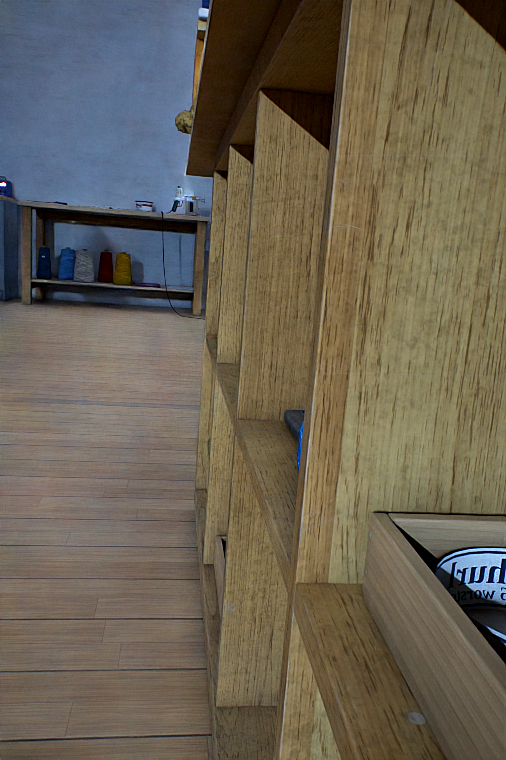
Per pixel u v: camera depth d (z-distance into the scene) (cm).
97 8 583.1
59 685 88.3
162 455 187.1
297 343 69.6
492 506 36.7
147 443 197.3
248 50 63.8
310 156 65.8
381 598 31.6
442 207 32.9
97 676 90.6
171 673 92.3
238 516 72.9
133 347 377.3
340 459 35.1
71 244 621.1
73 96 595.2
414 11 30.9
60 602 108.1
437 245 33.3
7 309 517.5
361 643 31.0
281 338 69.3
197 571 121.6
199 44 135.0
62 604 107.5
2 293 578.8
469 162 32.6
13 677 89.3
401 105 31.7
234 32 59.0
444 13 31.0
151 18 589.7
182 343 407.6
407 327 34.0
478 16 31.2
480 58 31.6
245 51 64.2
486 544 34.1
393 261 33.2
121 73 595.9
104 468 172.8
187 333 456.9
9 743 77.9
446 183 32.7
